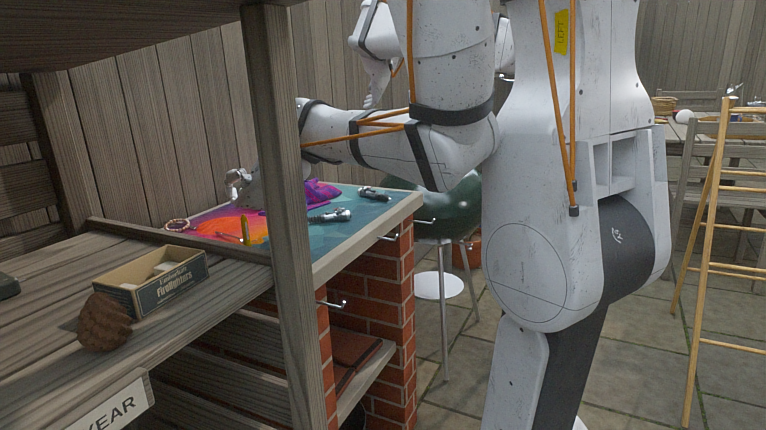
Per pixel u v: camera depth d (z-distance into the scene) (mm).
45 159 862
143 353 510
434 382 1797
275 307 906
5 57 665
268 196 634
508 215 562
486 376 1818
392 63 1014
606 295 534
